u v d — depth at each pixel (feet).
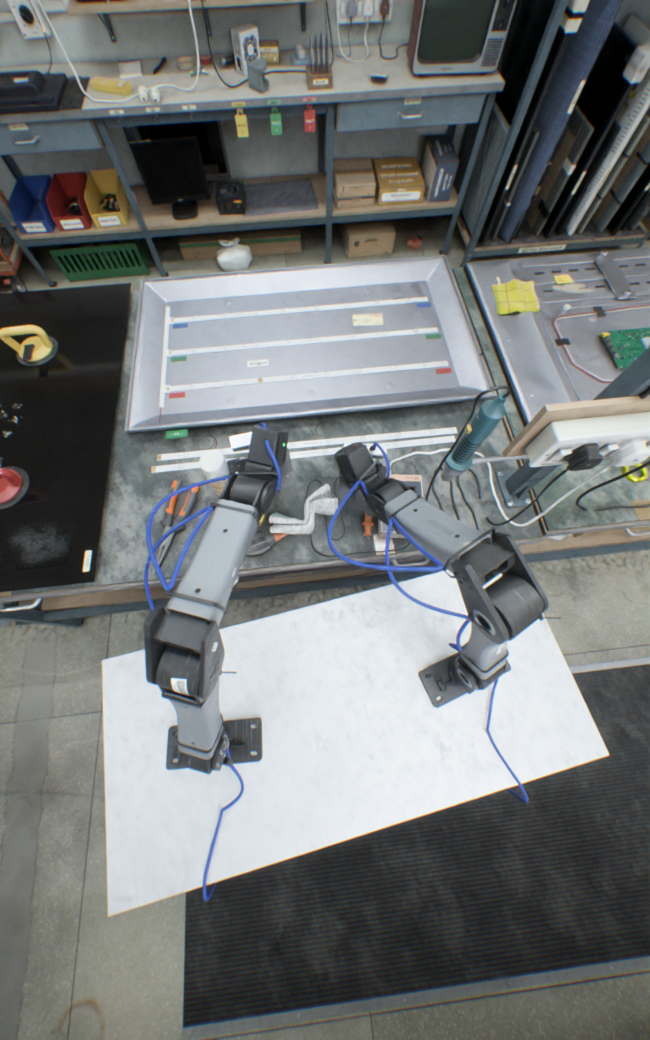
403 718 2.458
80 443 3.063
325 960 3.769
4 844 4.149
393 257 7.886
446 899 3.943
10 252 7.056
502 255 7.887
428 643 2.636
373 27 5.770
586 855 4.075
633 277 3.703
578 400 3.131
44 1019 3.628
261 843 2.213
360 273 3.777
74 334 3.530
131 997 3.682
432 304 3.687
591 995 3.666
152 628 1.401
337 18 5.393
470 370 3.286
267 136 6.836
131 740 2.420
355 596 2.765
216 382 3.324
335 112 5.728
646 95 5.631
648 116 5.903
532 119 5.584
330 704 2.492
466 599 1.594
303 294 3.753
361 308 3.672
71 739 4.533
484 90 5.479
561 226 7.304
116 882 2.149
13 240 7.192
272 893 3.969
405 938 3.828
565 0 4.540
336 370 3.373
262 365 3.400
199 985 3.706
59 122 5.342
